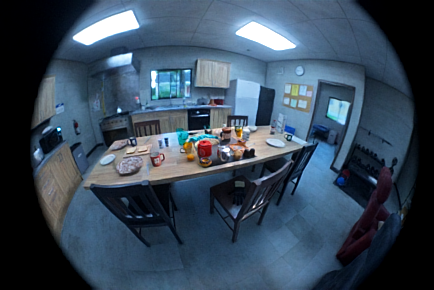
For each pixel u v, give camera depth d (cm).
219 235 101.1
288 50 204.5
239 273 62.6
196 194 151.9
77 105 115.5
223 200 95.6
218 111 308.2
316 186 167.8
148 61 214.5
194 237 95.7
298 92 274.9
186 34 170.9
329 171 208.0
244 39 197.3
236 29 154.3
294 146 136.3
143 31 113.5
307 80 238.2
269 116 372.5
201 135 139.6
